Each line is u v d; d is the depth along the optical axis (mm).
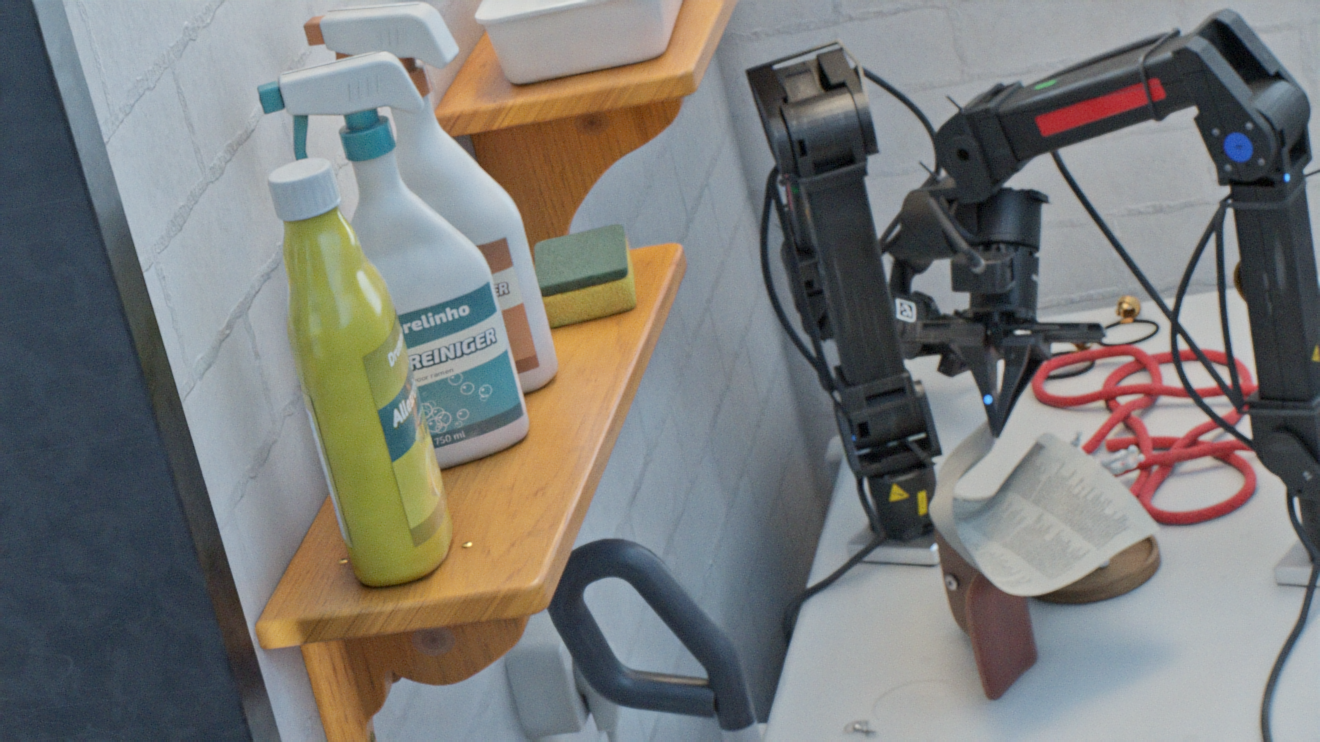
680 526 3204
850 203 3067
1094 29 3495
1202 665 2820
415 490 2162
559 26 2645
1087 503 2855
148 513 2088
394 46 2347
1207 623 2881
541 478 2268
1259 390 2857
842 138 3040
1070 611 2972
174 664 2123
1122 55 2857
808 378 3734
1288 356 2826
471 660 2226
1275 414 2844
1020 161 2915
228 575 2131
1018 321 2944
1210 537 3018
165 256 2144
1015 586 2809
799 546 3656
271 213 2326
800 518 3679
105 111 2090
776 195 3124
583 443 2300
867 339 3111
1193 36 2769
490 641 2216
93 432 2077
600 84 2628
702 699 2561
